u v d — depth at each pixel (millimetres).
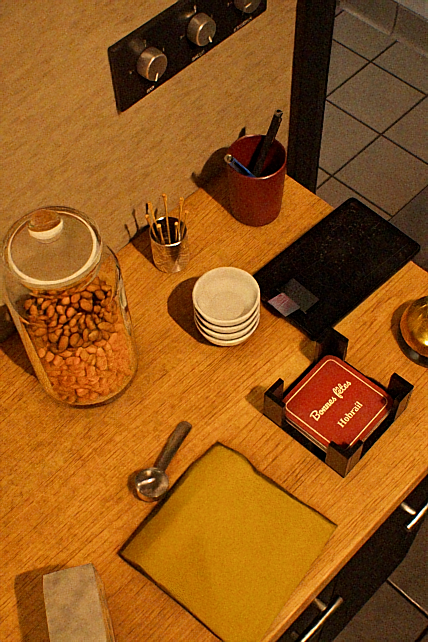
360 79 2516
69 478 921
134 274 1061
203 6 906
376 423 925
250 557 862
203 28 901
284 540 868
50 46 794
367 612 1715
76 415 960
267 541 870
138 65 880
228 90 1051
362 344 998
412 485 919
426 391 964
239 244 1081
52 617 762
